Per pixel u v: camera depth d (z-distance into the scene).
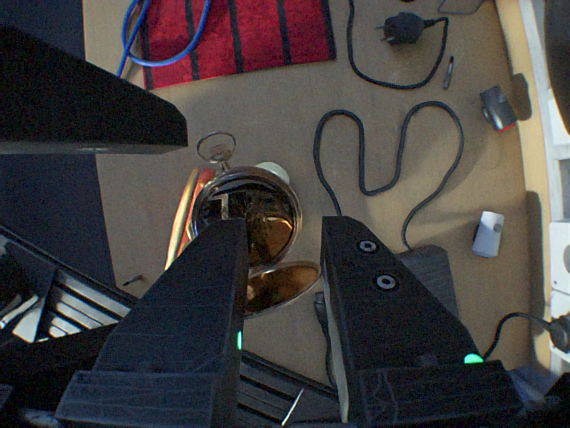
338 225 0.128
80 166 1.362
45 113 0.089
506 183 0.441
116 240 0.462
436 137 0.440
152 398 0.066
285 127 0.444
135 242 0.461
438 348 0.082
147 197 0.456
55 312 0.436
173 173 0.453
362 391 0.067
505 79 0.430
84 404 0.064
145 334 0.088
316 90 0.439
